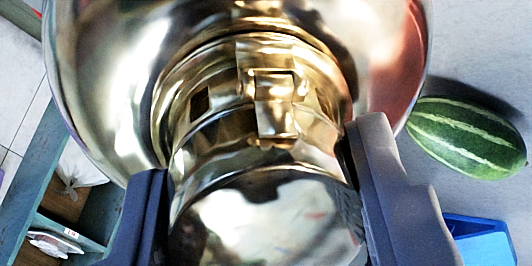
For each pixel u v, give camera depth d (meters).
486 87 0.326
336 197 0.133
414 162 0.432
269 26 0.152
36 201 1.940
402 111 0.182
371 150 0.143
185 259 0.141
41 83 2.337
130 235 0.141
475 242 0.480
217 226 0.135
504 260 0.510
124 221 0.148
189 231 0.135
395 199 0.127
